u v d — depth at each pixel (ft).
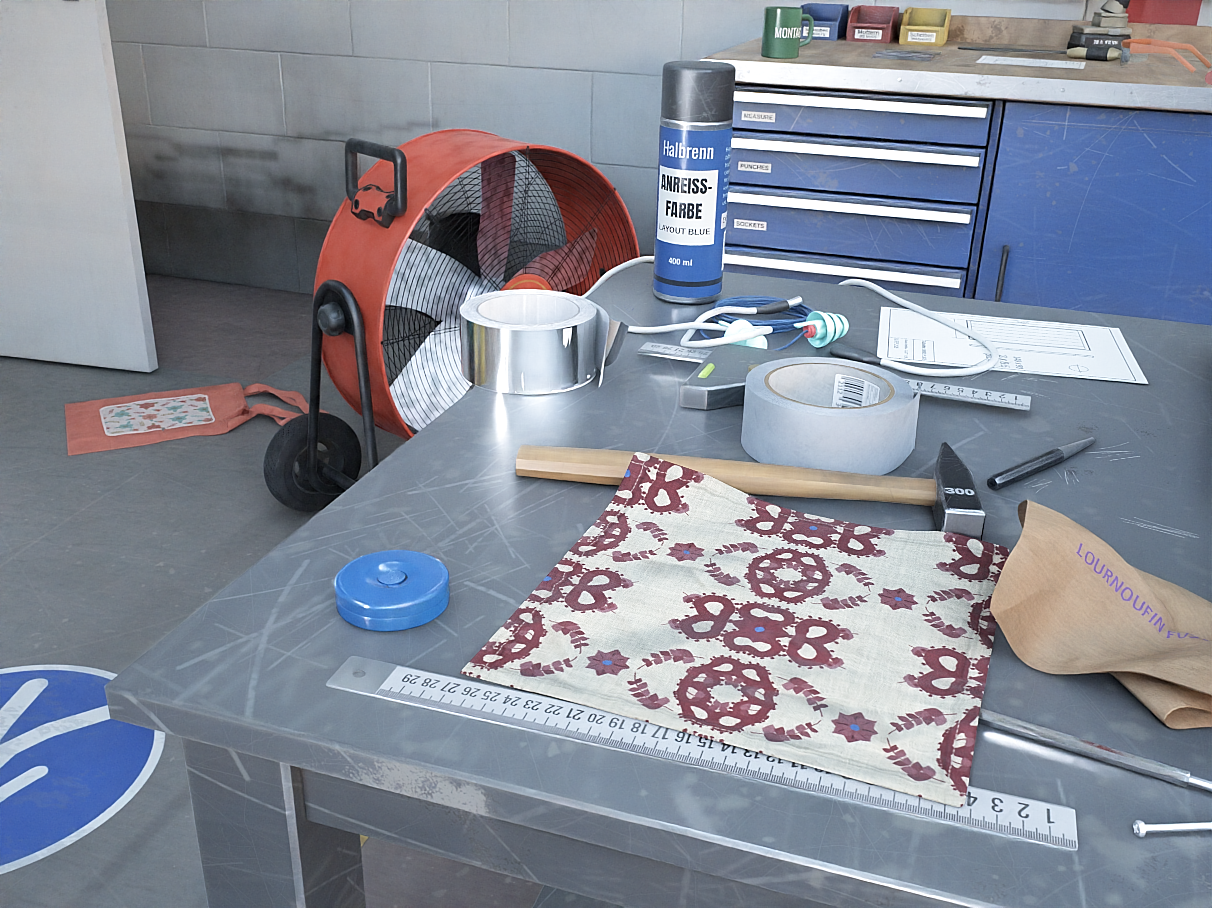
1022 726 1.666
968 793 1.555
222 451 8.760
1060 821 1.510
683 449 2.568
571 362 2.853
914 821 1.509
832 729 1.672
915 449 2.598
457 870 4.946
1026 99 7.239
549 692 1.732
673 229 3.463
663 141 3.399
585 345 2.877
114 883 4.833
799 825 1.497
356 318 6.723
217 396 9.709
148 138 12.373
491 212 7.383
